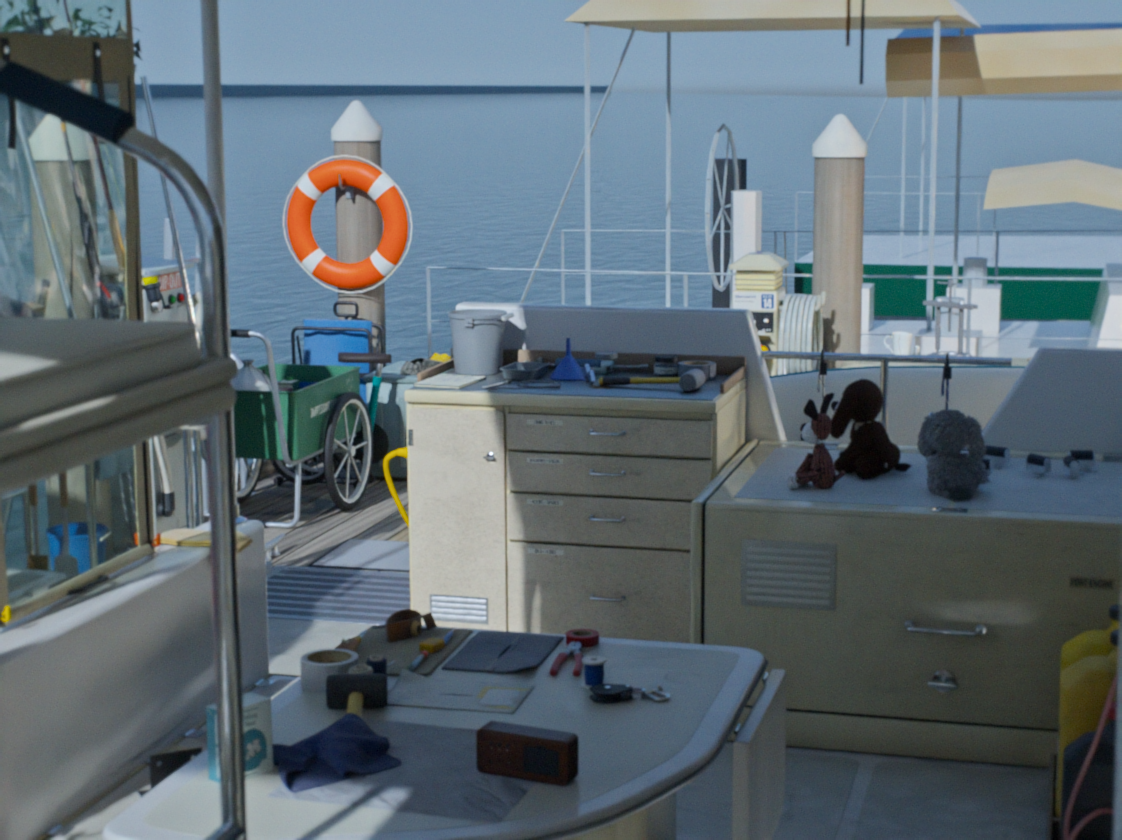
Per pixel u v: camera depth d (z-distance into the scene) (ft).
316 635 20.150
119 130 5.707
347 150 29.280
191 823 8.755
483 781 9.258
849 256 27.606
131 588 11.938
